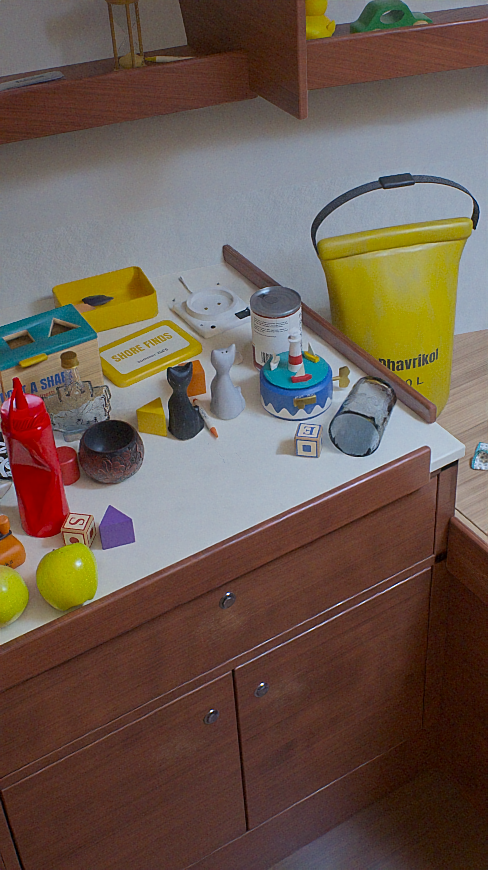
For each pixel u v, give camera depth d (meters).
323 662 1.769
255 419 1.729
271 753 1.820
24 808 1.570
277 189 2.041
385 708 1.933
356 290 1.854
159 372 1.830
